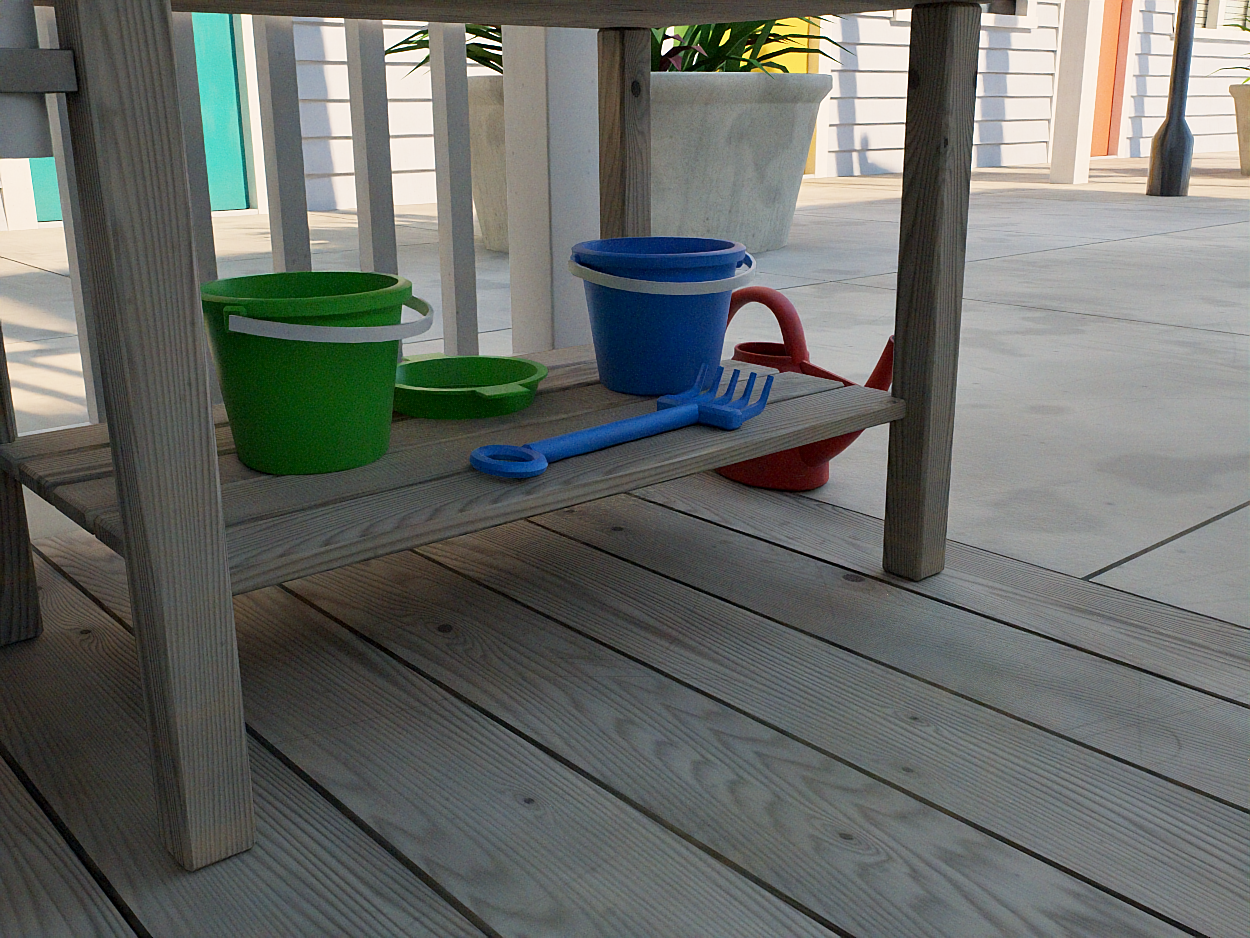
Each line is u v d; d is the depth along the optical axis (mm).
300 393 867
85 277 1188
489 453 910
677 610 1082
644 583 1143
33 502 1393
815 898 689
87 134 607
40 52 584
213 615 688
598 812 774
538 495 854
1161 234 4069
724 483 1440
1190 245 3758
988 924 666
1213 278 3061
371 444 913
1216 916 672
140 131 610
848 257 3526
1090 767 823
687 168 3350
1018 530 1280
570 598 1110
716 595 1115
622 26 1298
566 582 1147
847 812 772
